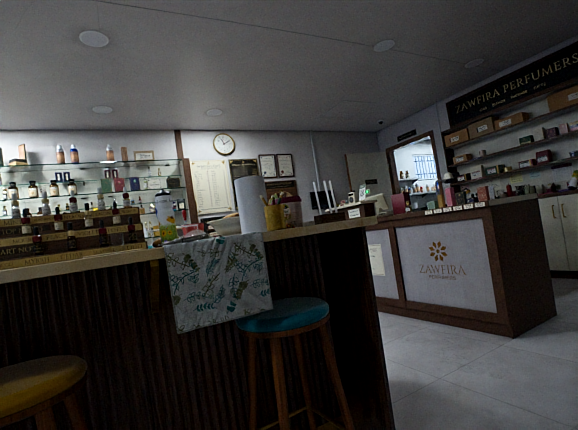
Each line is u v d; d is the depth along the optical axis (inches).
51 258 36.79
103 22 87.16
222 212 183.84
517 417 51.71
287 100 160.25
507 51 140.01
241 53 113.05
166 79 122.54
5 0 74.44
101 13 83.77
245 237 37.05
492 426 50.63
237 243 36.47
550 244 130.79
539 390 57.92
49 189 147.64
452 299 95.98
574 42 133.96
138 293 43.71
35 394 27.26
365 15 101.71
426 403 59.97
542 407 53.08
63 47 94.53
